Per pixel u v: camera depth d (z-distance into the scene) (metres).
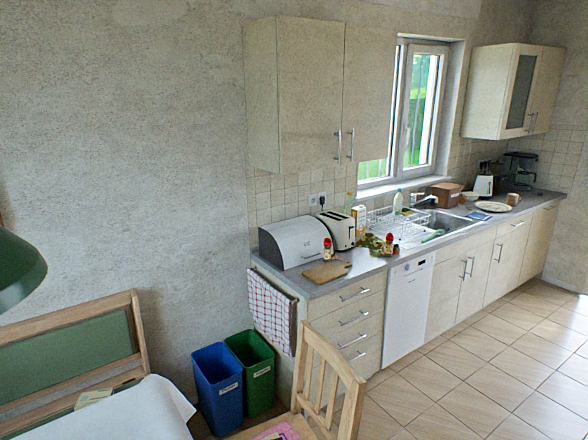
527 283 3.637
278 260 1.995
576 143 3.250
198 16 1.696
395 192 2.835
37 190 1.517
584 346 2.755
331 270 1.953
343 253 2.193
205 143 1.875
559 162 3.380
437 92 3.043
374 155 2.134
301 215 2.381
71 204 1.601
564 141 3.320
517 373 2.496
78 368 1.733
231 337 2.279
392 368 2.542
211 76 1.803
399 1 2.361
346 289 1.973
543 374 2.488
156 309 1.965
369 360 2.289
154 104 1.686
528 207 3.005
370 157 2.119
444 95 3.103
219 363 2.271
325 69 1.772
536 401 2.276
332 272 1.931
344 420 1.334
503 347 2.744
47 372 1.658
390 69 2.023
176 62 1.693
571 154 3.295
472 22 2.865
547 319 3.072
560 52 3.103
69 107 1.504
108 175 1.654
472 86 2.997
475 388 2.372
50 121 1.480
